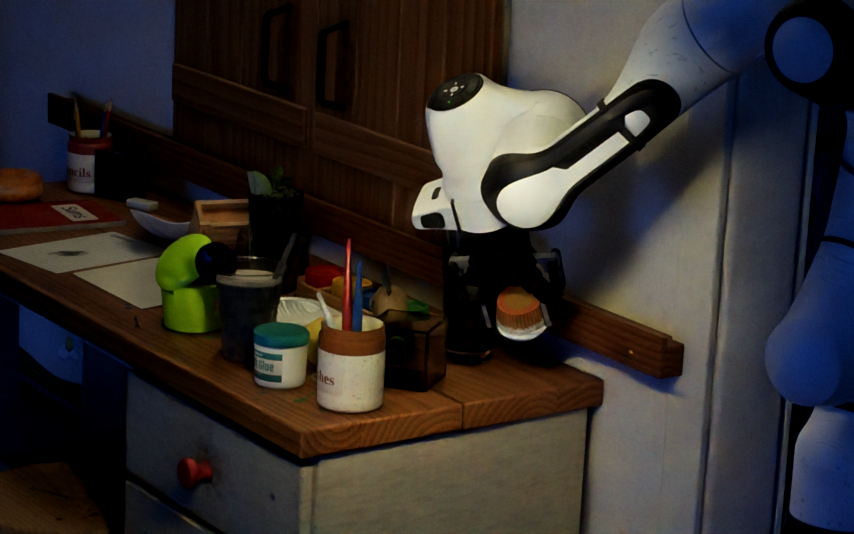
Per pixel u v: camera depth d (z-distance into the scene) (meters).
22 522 3.345
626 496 3.085
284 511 2.908
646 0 2.950
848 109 2.540
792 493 2.675
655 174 2.972
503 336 3.263
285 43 3.573
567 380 3.080
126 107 4.058
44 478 3.516
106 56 4.096
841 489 2.623
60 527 3.334
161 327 3.218
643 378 3.032
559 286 2.930
